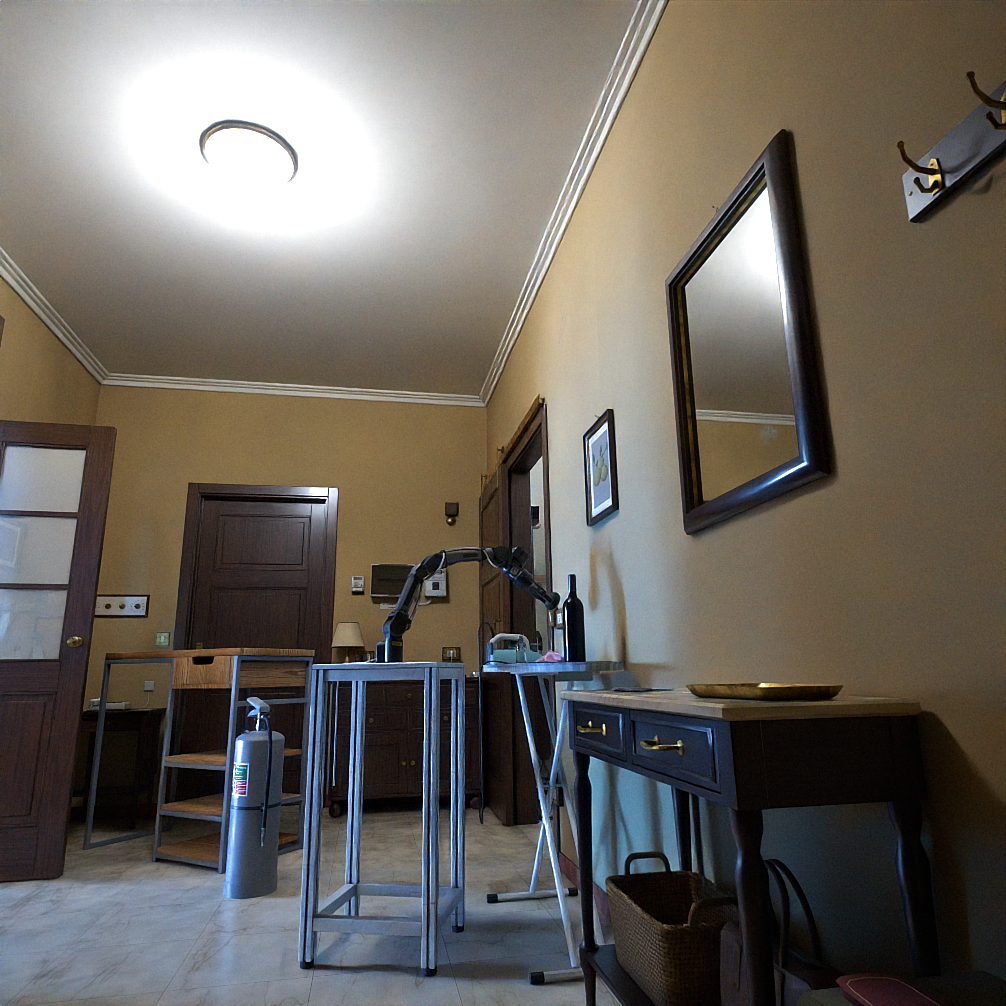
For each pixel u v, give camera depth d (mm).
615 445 2501
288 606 4866
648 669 2147
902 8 1173
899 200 1167
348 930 2049
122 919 2492
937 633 1062
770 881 1474
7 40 2318
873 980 875
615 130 2605
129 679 4489
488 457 5254
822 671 1327
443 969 2028
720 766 1047
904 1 1169
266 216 3227
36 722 3125
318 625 4871
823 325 1355
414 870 3052
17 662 3159
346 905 2391
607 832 2462
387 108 2622
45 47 2346
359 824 2469
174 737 4450
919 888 1025
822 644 1329
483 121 2691
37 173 2929
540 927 2349
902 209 1159
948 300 1060
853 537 1253
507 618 4131
